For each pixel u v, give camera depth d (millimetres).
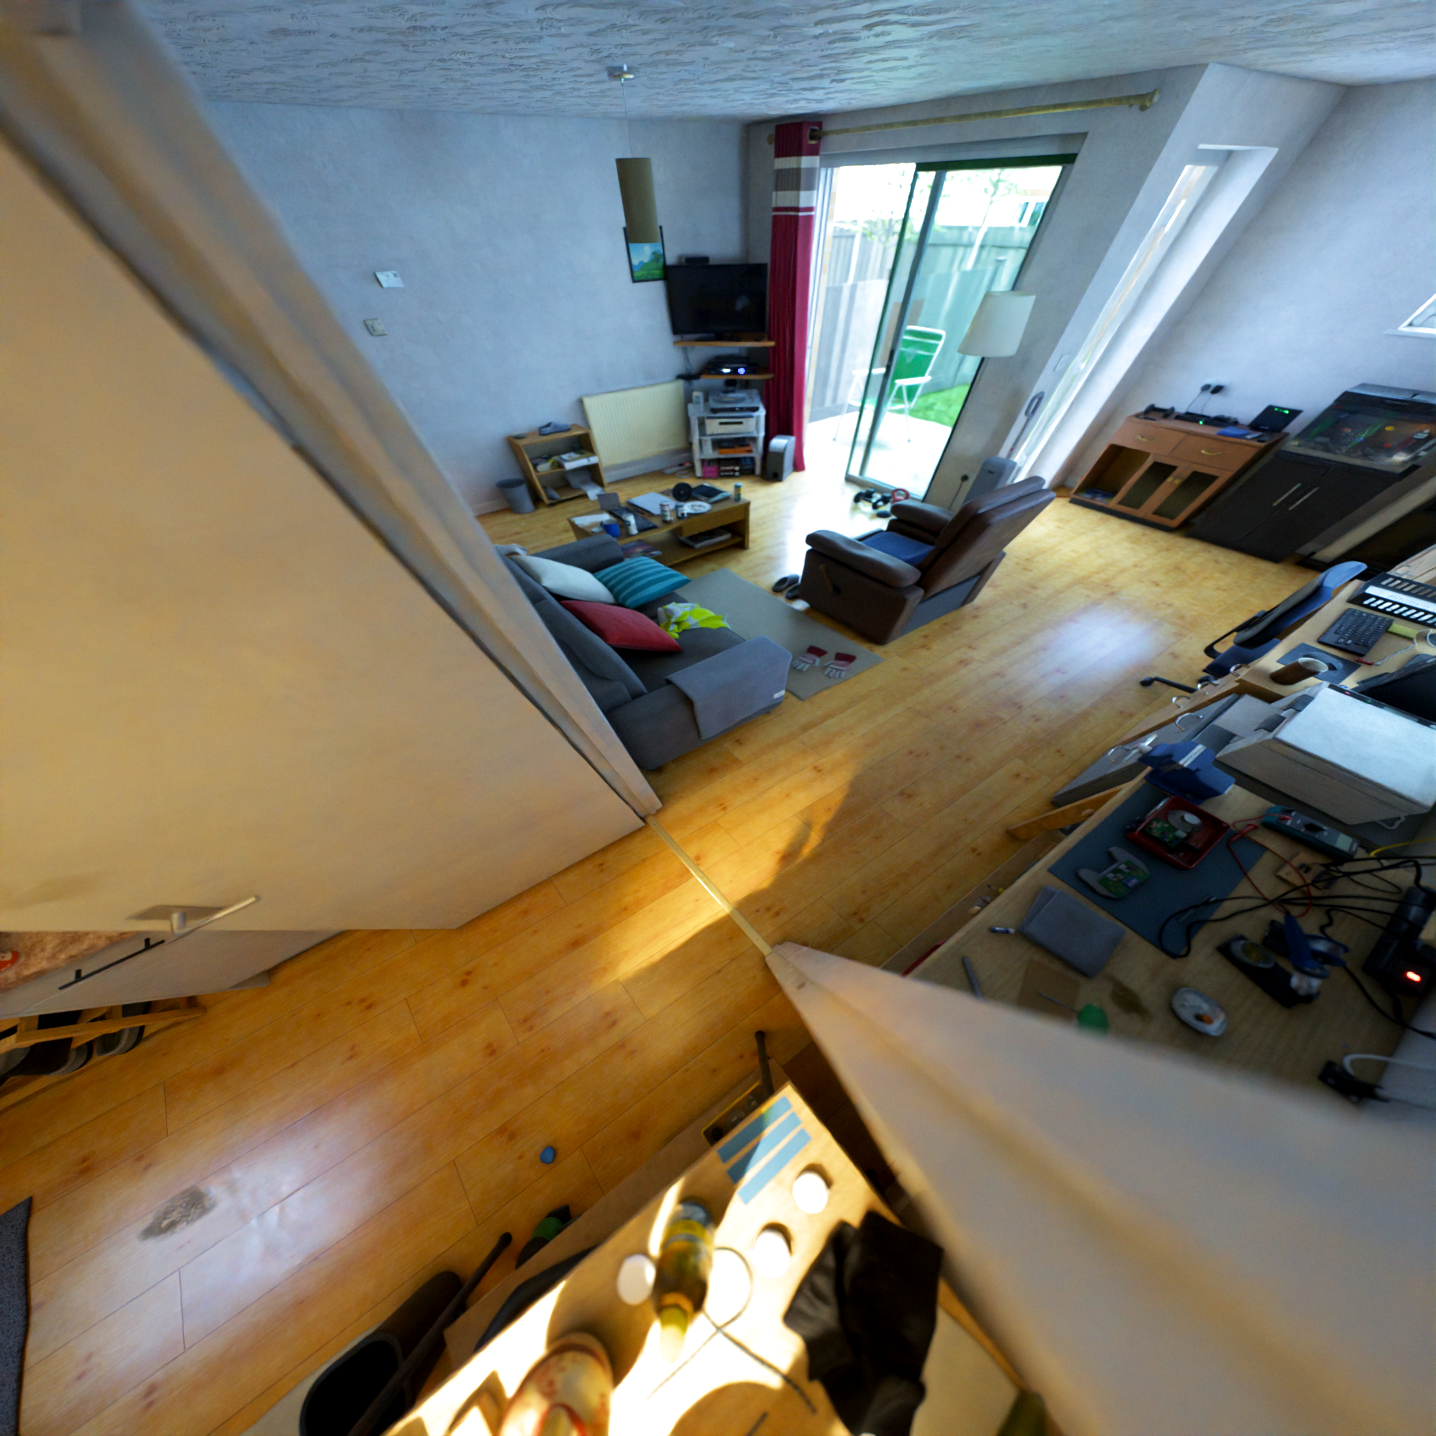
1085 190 2055
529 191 2575
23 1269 1121
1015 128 2086
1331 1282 84
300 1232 1159
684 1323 506
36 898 623
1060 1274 124
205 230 316
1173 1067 160
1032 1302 122
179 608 455
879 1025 333
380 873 1058
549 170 2554
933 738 2180
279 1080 1362
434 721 768
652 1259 666
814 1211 689
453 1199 1194
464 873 1308
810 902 1682
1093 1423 99
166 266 324
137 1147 1269
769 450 3924
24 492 346
